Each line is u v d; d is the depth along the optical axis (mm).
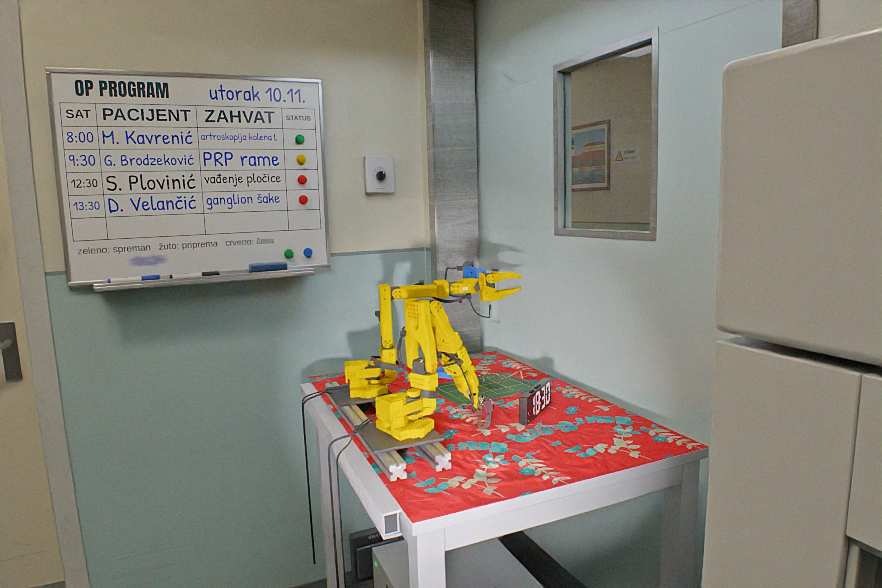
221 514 1818
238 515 1841
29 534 1684
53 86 1484
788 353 273
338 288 1895
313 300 1864
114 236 1590
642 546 1390
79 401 1610
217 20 1645
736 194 283
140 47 1571
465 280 1374
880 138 220
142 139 1590
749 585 295
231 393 1789
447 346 1183
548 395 1338
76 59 1509
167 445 1725
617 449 1089
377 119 1883
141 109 1580
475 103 1905
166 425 1718
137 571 1728
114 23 1537
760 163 269
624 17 1292
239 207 1722
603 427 1199
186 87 1621
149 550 1736
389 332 1331
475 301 1994
